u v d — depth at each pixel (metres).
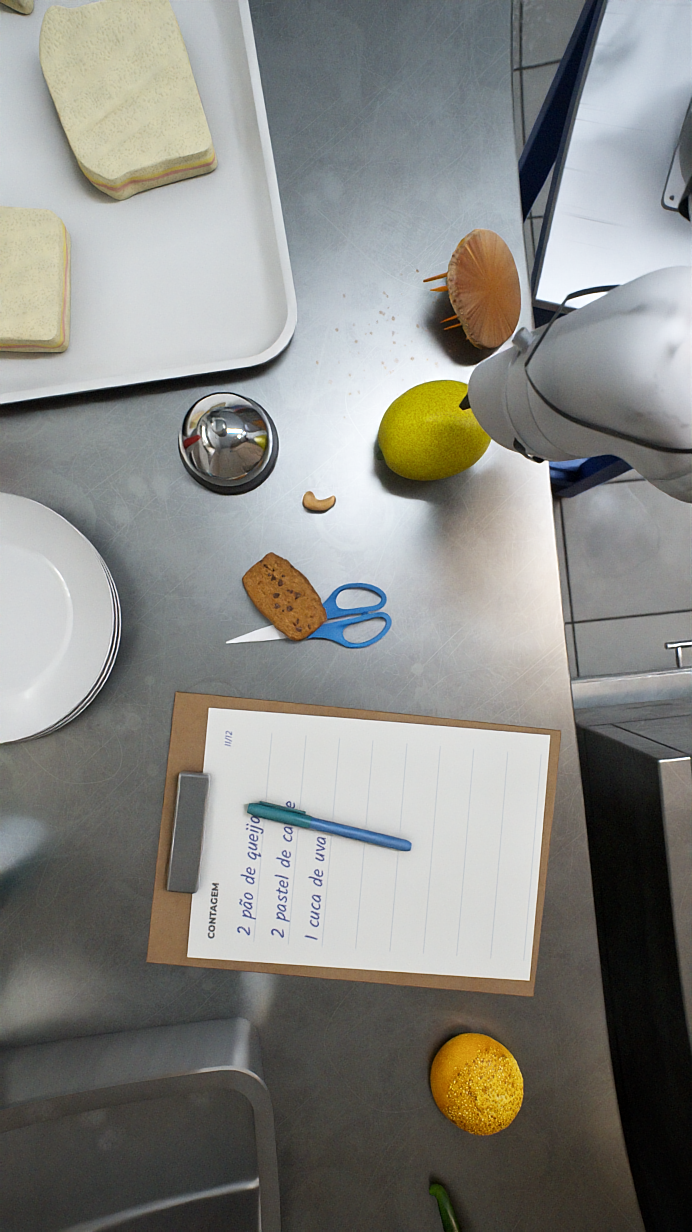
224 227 0.562
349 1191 0.576
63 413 0.564
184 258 0.562
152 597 0.567
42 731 0.538
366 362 0.570
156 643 0.568
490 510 0.573
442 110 0.570
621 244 0.679
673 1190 0.678
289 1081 0.574
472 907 0.571
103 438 0.565
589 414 0.322
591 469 1.258
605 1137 0.580
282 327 0.549
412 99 0.569
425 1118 0.577
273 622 0.555
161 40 0.532
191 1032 0.549
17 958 0.567
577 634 1.484
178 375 0.544
